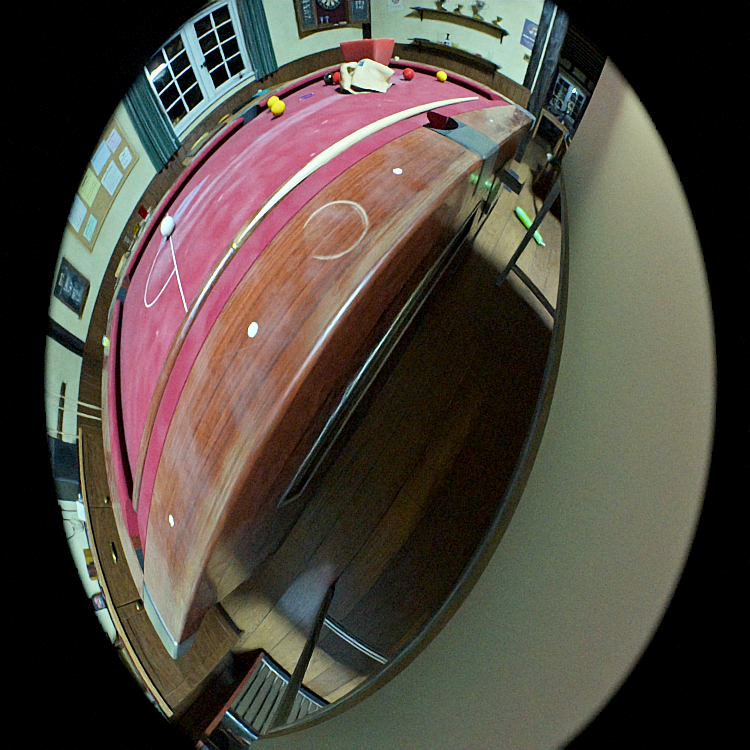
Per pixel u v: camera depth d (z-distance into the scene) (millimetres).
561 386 156
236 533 135
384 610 756
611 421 72
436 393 974
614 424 68
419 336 1032
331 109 311
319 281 140
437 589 774
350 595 776
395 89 355
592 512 62
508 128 239
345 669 647
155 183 546
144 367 179
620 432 59
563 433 127
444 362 1004
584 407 109
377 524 857
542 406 206
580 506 75
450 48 807
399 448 927
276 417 123
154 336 189
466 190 203
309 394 149
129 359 186
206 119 645
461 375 990
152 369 177
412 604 760
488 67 776
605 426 77
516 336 1032
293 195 168
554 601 54
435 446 925
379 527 854
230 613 682
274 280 142
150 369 177
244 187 244
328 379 168
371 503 878
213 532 102
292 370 127
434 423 946
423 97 335
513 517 143
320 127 280
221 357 130
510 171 1446
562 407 143
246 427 119
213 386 125
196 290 198
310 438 301
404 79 409
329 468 604
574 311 167
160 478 107
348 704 105
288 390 125
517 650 51
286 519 445
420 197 158
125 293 252
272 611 727
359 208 155
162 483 106
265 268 145
